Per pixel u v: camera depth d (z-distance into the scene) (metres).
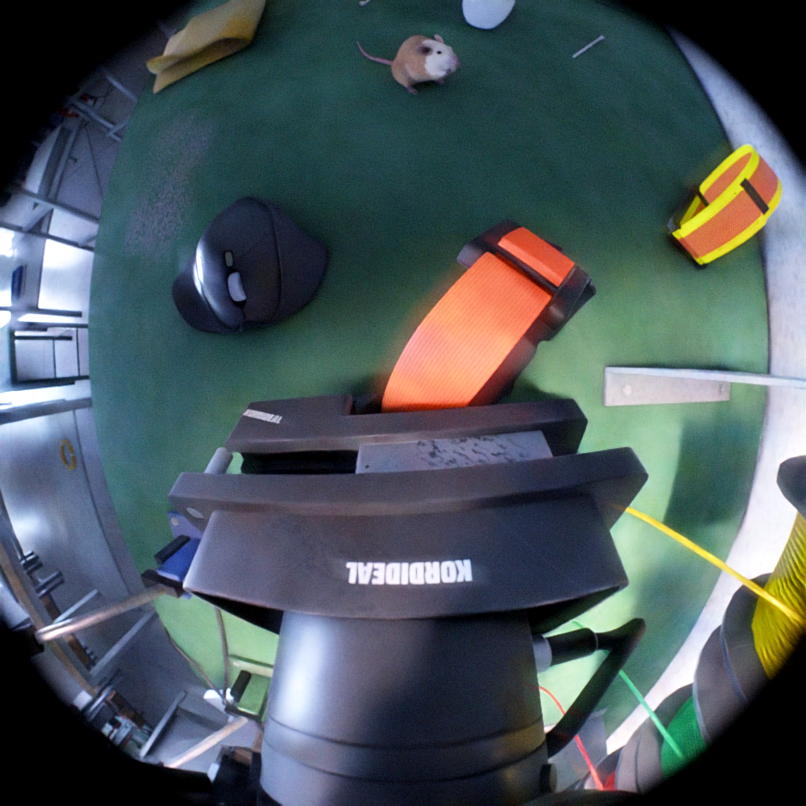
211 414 0.208
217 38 0.125
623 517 0.212
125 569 1.199
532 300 0.067
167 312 0.198
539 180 0.178
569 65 0.153
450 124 0.173
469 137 0.175
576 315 0.192
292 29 0.151
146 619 0.999
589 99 0.160
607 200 0.177
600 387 0.198
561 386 0.199
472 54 0.158
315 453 0.070
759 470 0.207
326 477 0.053
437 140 0.176
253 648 0.245
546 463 0.050
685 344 0.190
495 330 0.067
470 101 0.168
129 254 0.190
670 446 0.203
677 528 0.214
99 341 0.202
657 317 0.189
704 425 0.199
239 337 0.200
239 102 0.169
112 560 0.983
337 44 0.157
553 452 0.065
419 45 0.114
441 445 0.060
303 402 0.073
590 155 0.171
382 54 0.160
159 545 0.230
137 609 1.034
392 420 0.064
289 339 0.199
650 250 0.181
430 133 0.175
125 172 0.177
